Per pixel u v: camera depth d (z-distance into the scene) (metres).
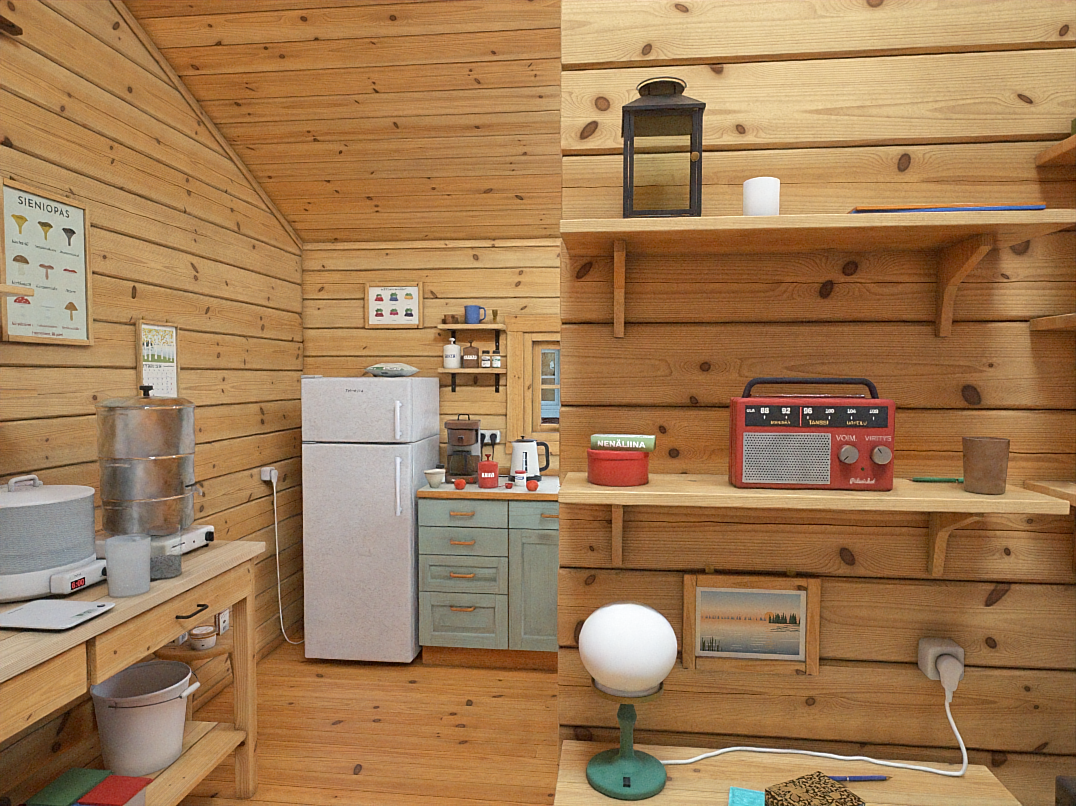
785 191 1.329
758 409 1.183
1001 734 1.333
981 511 1.100
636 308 1.371
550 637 3.386
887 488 1.167
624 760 1.259
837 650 1.359
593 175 1.368
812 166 1.322
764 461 1.185
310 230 3.896
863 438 1.167
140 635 1.816
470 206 3.619
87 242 2.374
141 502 2.139
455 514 3.361
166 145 2.818
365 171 3.391
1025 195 1.283
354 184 3.490
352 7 2.525
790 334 1.341
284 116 3.062
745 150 1.350
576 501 1.170
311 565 3.466
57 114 2.285
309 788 2.471
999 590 1.321
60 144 2.283
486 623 3.416
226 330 3.262
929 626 1.338
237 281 3.353
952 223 1.084
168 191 2.833
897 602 1.342
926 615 1.338
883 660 1.356
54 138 2.259
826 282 1.329
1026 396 1.299
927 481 1.270
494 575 3.405
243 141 3.227
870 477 1.169
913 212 1.091
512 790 2.463
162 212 2.797
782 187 1.330
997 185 1.288
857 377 1.331
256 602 3.557
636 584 1.396
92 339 2.400
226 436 3.270
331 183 3.491
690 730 1.398
